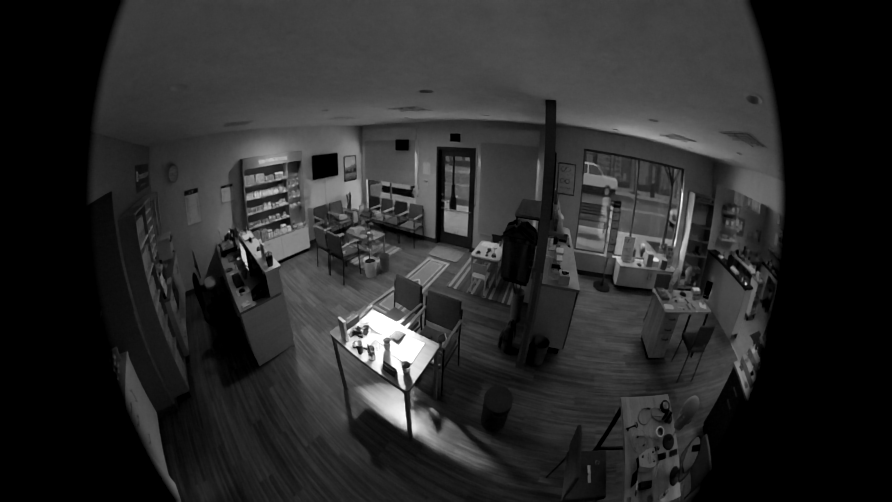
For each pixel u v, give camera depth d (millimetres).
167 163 2041
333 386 2242
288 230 4986
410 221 6690
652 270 3294
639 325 2634
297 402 1869
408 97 2570
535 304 2417
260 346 2164
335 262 5217
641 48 569
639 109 1440
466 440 1768
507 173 5274
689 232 2662
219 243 3389
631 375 1861
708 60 275
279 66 1055
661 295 2051
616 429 1313
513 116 3880
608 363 2237
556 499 950
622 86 1088
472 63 1327
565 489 756
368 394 2245
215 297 2685
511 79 1587
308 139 5656
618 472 843
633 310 3040
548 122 2117
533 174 4958
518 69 1332
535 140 4792
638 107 1395
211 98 1123
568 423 1680
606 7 463
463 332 3357
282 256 4805
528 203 2895
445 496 1218
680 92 692
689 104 743
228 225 3667
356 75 1549
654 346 1844
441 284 4644
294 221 5443
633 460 566
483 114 3994
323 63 1189
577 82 1322
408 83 1897
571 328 3123
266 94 1585
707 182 2369
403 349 2050
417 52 1173
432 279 4804
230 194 3687
